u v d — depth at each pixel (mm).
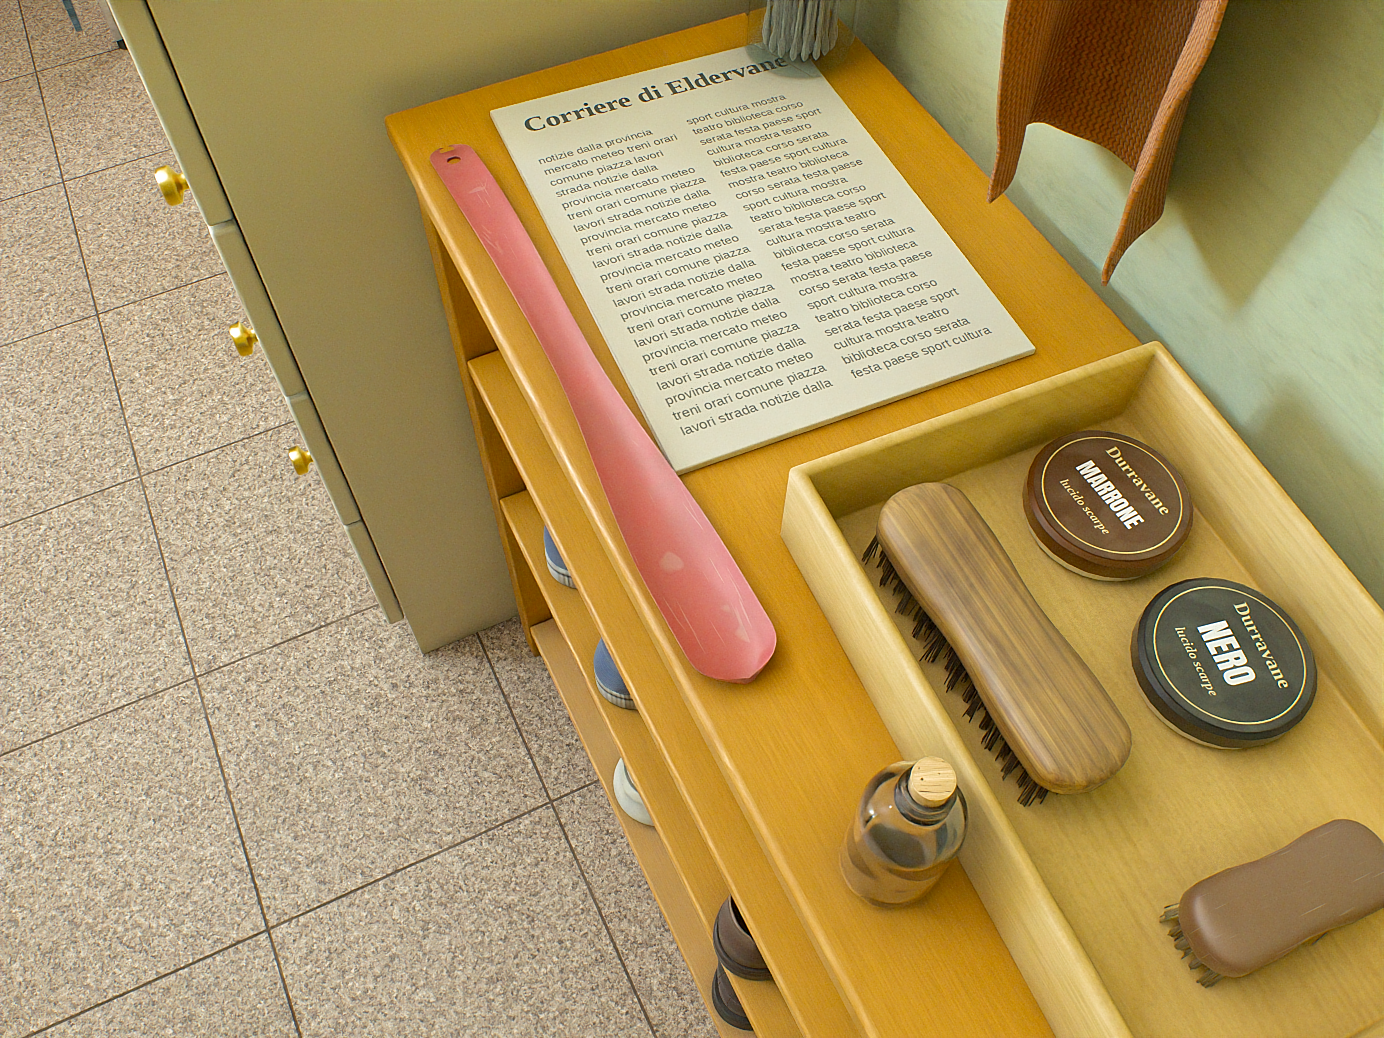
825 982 622
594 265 630
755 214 653
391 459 1006
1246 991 427
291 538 1380
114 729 1244
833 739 487
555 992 1104
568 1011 1095
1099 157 613
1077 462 535
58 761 1222
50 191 1710
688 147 684
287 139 714
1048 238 680
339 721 1254
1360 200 474
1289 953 434
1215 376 595
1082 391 538
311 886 1156
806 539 506
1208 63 520
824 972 625
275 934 1129
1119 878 450
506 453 975
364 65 698
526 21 726
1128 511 521
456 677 1284
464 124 701
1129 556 508
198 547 1372
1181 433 538
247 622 1318
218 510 1401
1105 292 651
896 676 456
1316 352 527
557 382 591
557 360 581
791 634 514
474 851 1178
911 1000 430
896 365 594
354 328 865
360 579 1351
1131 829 461
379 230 804
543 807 1205
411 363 923
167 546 1372
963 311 615
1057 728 436
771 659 507
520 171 672
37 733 1239
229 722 1251
